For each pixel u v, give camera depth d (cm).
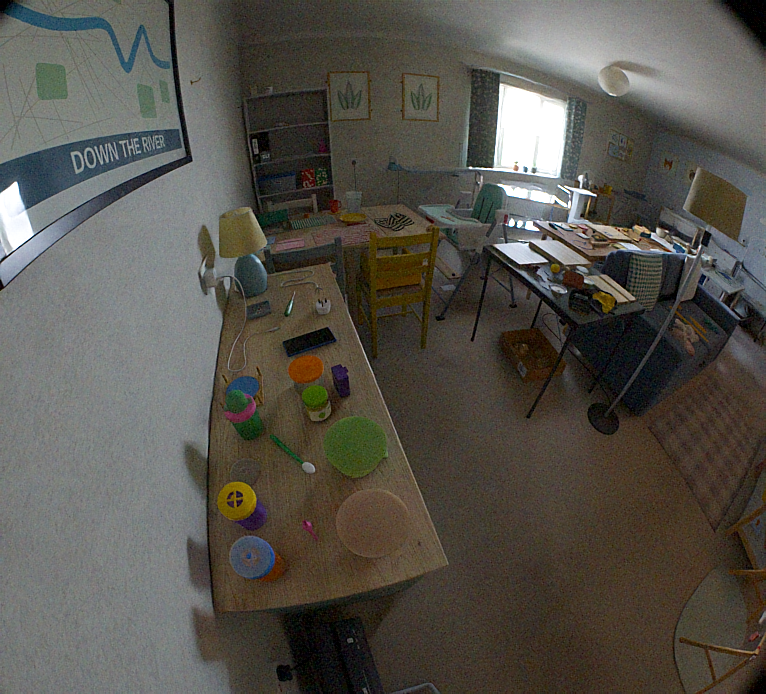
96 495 24.9
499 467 142.7
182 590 34.2
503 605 93.5
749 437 117.6
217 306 99.6
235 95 170.0
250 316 102.5
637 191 387.8
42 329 20.9
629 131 298.2
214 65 98.4
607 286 132.7
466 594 99.5
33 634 6.9
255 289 112.3
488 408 170.3
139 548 29.1
